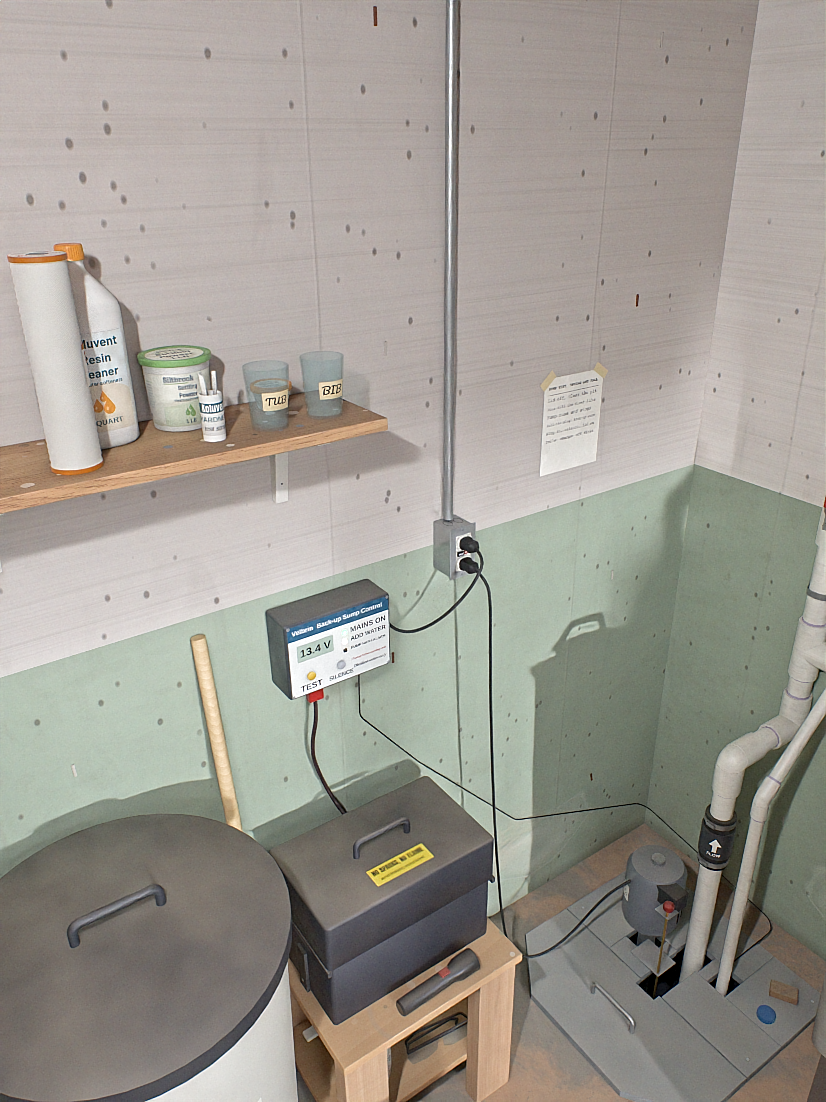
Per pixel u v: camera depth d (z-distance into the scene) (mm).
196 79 1119
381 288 1386
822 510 1726
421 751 1845
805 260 1691
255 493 1387
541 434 1713
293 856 1558
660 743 2387
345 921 1431
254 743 1571
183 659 1421
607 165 1565
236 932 1186
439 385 1523
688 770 2324
